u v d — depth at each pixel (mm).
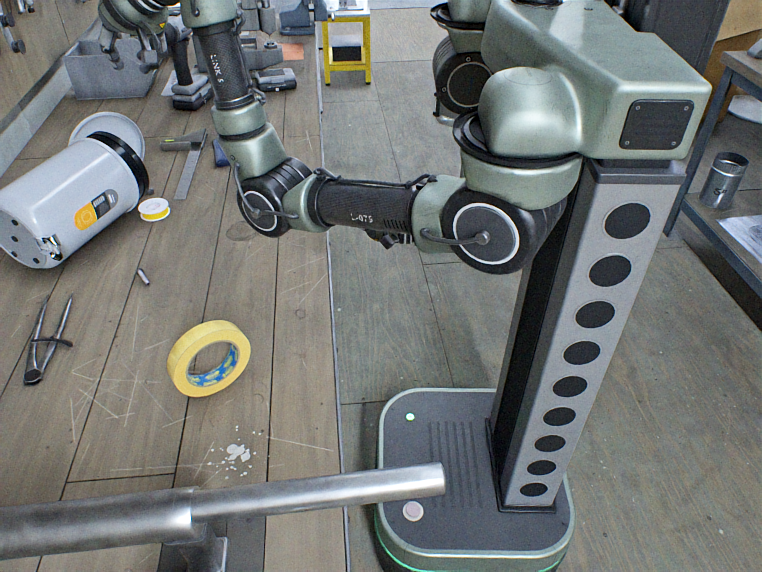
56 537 541
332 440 770
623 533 1550
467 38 905
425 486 557
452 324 2170
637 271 859
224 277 1032
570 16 670
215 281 1023
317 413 804
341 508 696
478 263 669
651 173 750
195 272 1043
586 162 796
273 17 1676
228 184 1277
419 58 4348
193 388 798
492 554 1261
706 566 1479
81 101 1636
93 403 819
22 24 1429
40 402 820
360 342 2102
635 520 1578
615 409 1865
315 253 1083
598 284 878
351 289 2326
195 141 1390
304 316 953
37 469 738
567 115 553
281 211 835
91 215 1038
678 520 1576
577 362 997
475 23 895
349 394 1921
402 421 1531
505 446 1316
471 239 638
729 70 2103
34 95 1537
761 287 2027
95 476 730
